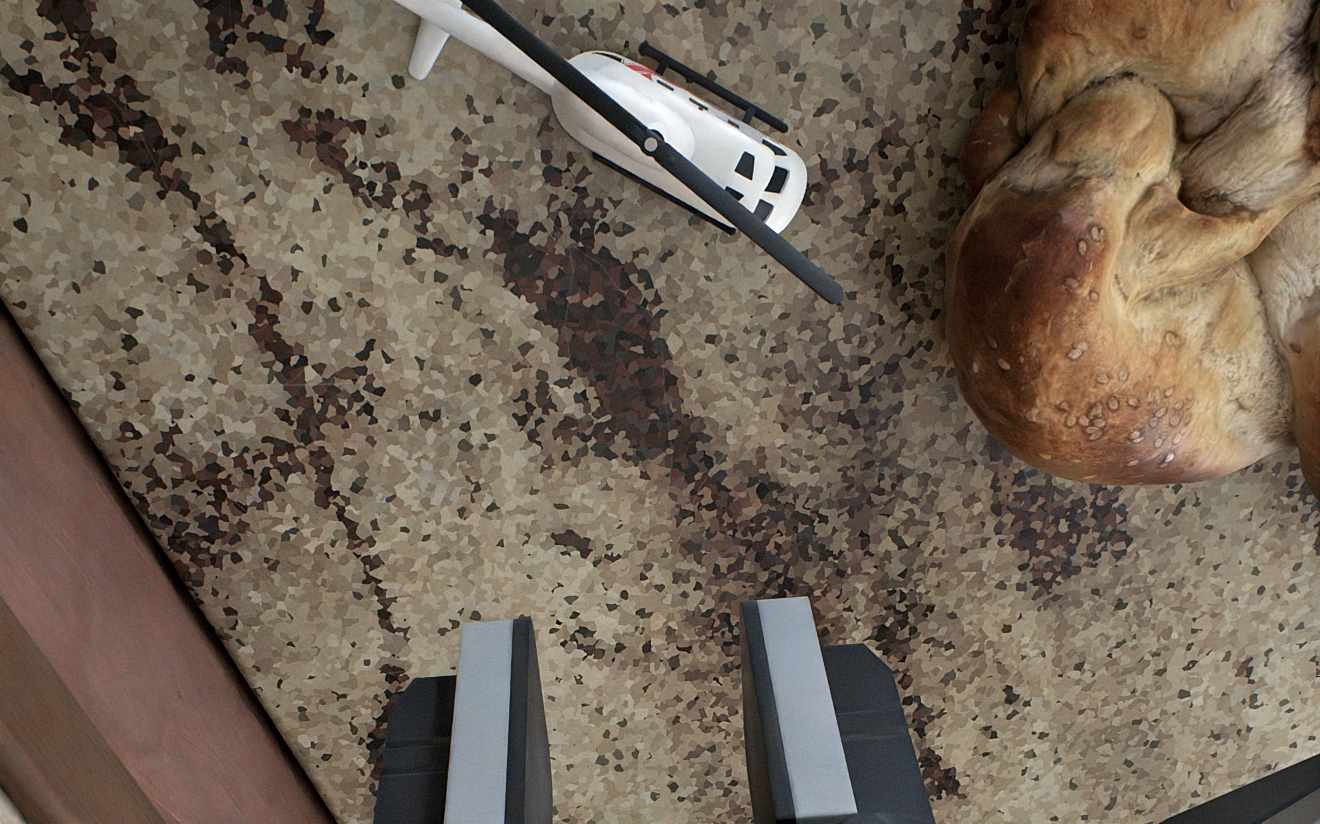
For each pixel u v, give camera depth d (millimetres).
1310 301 358
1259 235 345
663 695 441
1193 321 359
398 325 370
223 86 335
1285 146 334
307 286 361
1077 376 353
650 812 462
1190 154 346
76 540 342
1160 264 347
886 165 374
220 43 331
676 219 370
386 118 345
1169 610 462
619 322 381
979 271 352
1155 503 441
